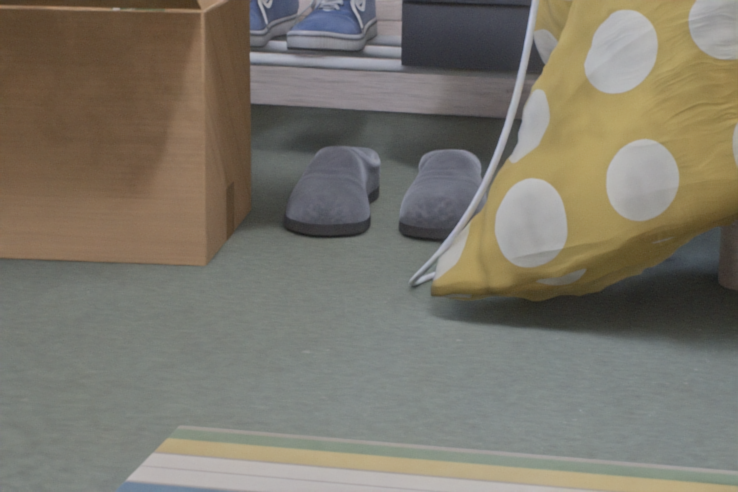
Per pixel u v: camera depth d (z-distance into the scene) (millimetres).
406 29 2510
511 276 1853
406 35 2512
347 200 2234
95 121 2073
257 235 2239
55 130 2081
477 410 1633
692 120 1771
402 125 2941
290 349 1800
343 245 2196
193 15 2034
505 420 1609
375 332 1857
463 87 3015
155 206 2089
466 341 1831
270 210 2366
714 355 1794
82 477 1471
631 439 1566
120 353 1783
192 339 1829
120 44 2050
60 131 2081
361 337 1840
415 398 1663
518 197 1853
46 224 2107
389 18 3030
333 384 1699
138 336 1837
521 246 1842
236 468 1478
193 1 2008
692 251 2183
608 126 1810
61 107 2074
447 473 1472
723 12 1769
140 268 2086
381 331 1861
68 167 2089
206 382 1701
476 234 1893
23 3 2043
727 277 2022
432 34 2503
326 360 1768
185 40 2041
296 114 3026
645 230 1778
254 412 1623
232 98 2215
